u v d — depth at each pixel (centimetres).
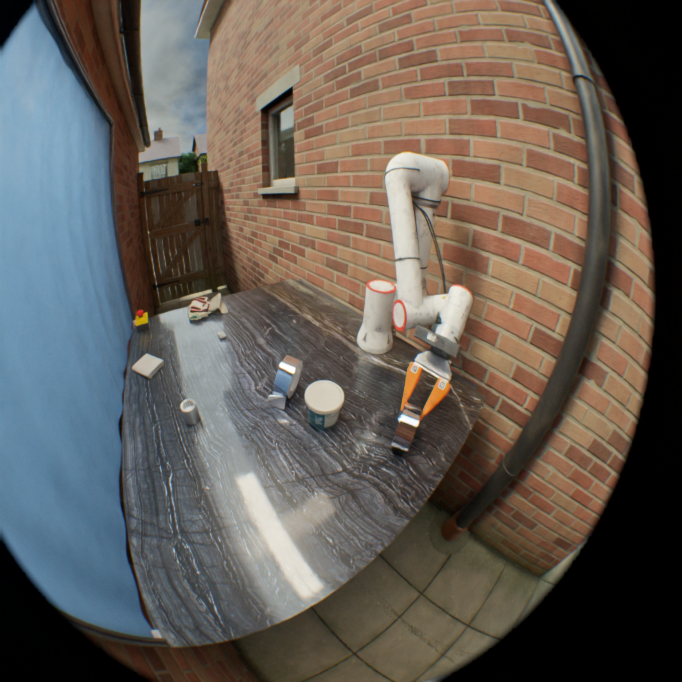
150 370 71.3
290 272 195.4
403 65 68.9
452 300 52.5
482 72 41.6
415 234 60.2
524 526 34.2
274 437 54.5
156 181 288.9
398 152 87.8
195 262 360.8
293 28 117.1
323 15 91.4
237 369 78.2
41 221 23.5
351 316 109.0
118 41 52.8
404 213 59.9
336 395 57.2
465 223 69.6
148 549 23.9
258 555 28.5
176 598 16.6
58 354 27.0
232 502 38.4
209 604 17.6
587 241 22.4
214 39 278.3
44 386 19.9
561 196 31.6
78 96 31.1
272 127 191.6
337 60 98.2
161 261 327.8
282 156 212.3
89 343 44.8
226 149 288.3
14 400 10.5
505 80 35.1
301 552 29.3
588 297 22.9
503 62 31.8
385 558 72.2
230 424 57.7
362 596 55.3
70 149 34.4
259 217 229.6
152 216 300.9
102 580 8.7
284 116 187.0
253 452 50.3
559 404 31.6
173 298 354.3
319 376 74.7
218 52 266.5
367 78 87.4
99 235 65.4
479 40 35.0
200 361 81.3
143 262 276.8
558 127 23.6
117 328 74.4
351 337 93.7
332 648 29.7
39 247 23.2
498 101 41.7
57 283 30.9
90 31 30.0
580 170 20.8
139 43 70.0
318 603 55.2
